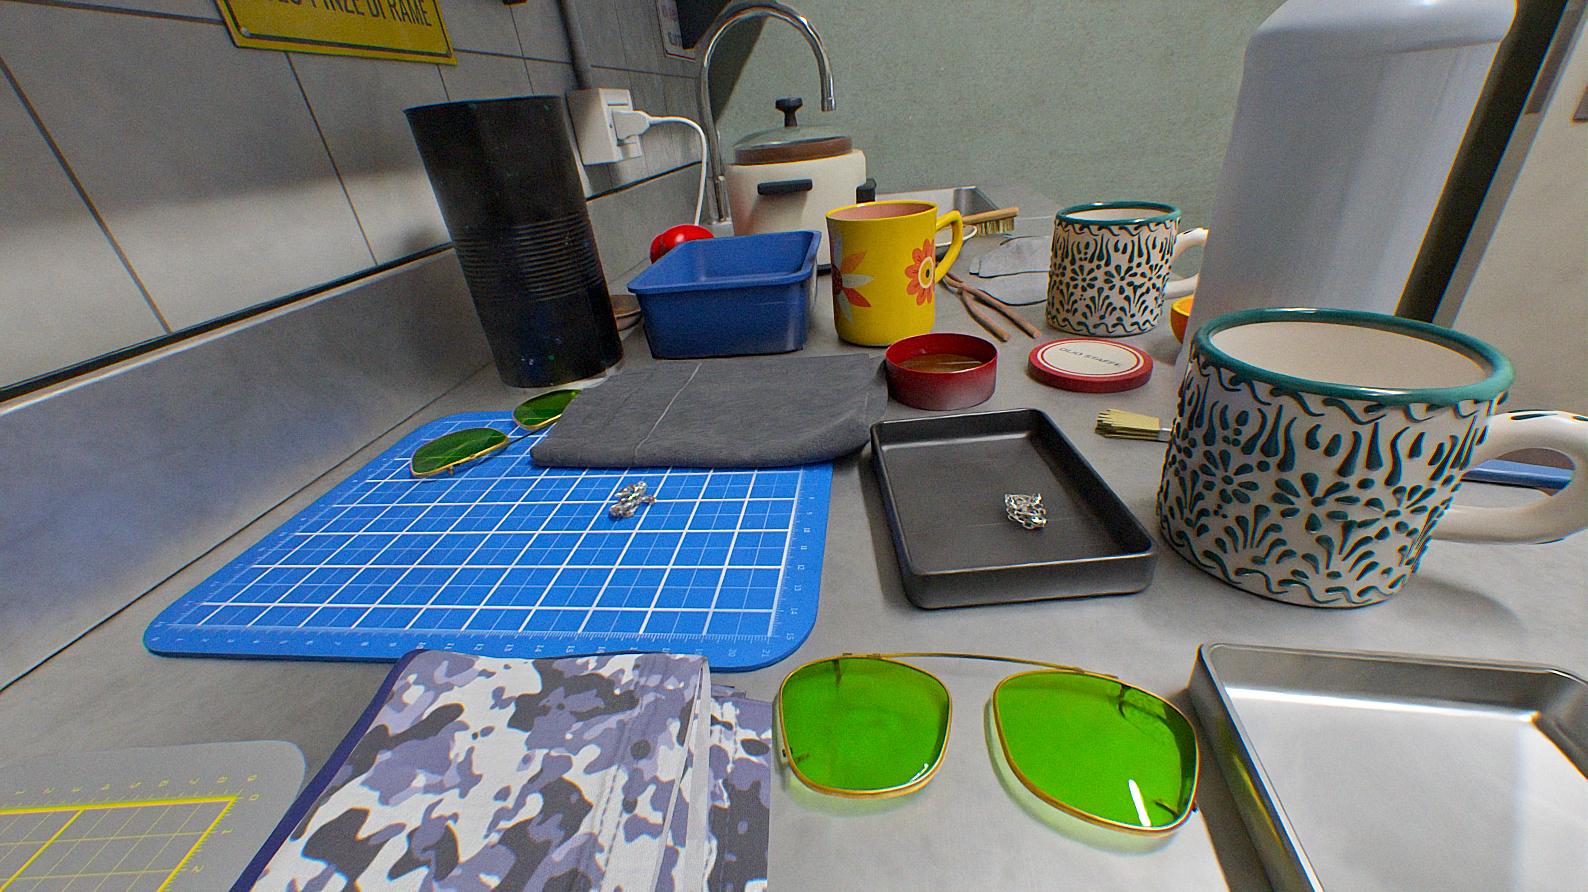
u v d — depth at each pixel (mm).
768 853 161
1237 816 158
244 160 357
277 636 250
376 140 450
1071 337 462
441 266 484
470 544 294
